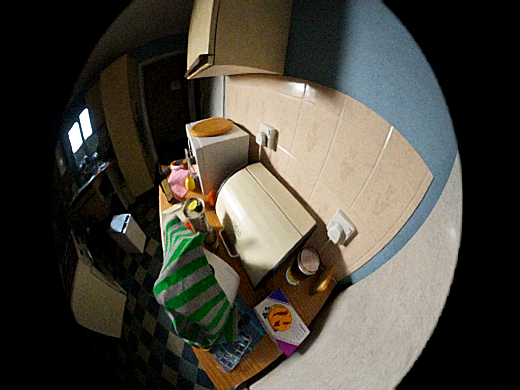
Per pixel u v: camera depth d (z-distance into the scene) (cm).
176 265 24.1
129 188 129.9
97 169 67.7
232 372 20.2
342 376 6.0
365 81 15.0
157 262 111.6
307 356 19.8
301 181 48.0
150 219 145.3
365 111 18.8
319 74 25.4
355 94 19.5
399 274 11.4
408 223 14.1
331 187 36.8
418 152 8.2
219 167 60.8
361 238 30.0
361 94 18.0
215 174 61.6
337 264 41.3
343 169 31.0
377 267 25.1
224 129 58.9
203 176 57.6
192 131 56.3
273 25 20.0
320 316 36.5
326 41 16.9
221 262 30.9
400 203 16.1
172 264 23.9
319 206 43.6
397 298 8.1
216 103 99.2
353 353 9.0
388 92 10.7
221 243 51.0
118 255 91.7
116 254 90.7
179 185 65.9
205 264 27.4
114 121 64.1
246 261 41.0
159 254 118.6
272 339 27.8
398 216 17.0
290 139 45.6
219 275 29.0
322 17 11.6
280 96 41.1
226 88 73.2
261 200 44.3
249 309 35.8
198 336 25.2
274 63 30.9
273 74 38.7
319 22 13.7
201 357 21.7
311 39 19.9
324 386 6.5
